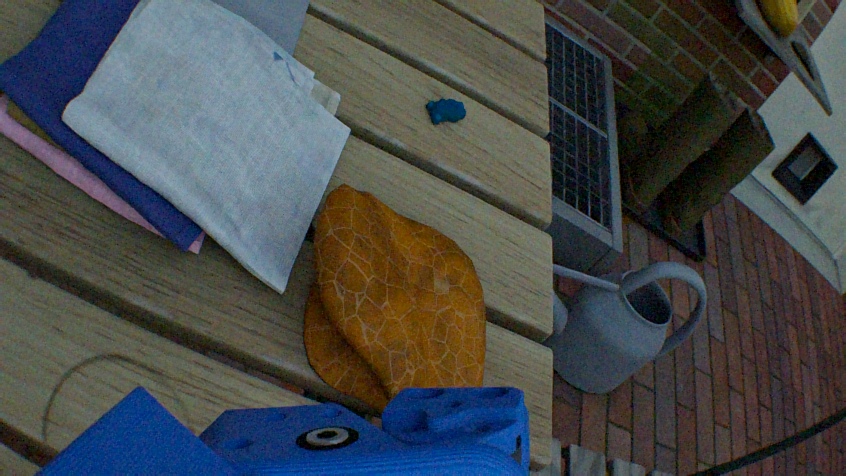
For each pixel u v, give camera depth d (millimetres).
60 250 275
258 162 335
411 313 305
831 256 2265
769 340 1757
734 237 1886
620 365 1263
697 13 1611
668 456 1371
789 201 2146
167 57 325
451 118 419
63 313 263
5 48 301
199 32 341
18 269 261
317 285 296
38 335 253
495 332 365
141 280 288
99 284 278
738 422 1533
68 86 295
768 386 1661
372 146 385
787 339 1822
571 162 1486
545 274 401
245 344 298
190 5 347
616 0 1647
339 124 378
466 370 321
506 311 376
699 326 1615
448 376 314
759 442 1543
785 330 1829
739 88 1731
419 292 321
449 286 333
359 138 396
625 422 1357
